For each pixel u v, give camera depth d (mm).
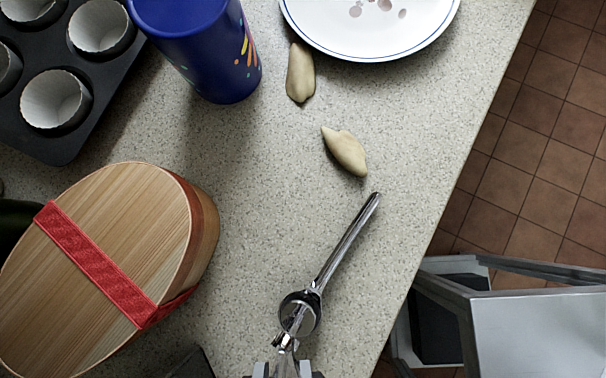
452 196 1157
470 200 1152
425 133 272
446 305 489
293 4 287
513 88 1223
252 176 272
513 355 395
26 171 283
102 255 196
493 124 1200
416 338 881
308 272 255
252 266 258
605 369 386
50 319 191
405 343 936
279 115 282
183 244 196
